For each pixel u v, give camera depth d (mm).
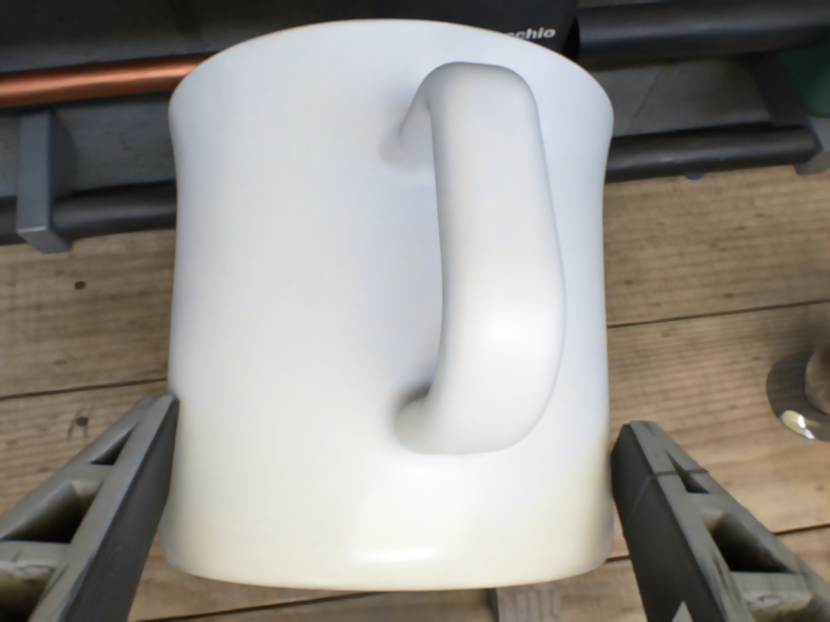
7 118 403
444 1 229
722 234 478
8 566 84
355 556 97
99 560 86
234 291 113
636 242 474
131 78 279
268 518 101
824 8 294
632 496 114
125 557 95
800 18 294
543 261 75
